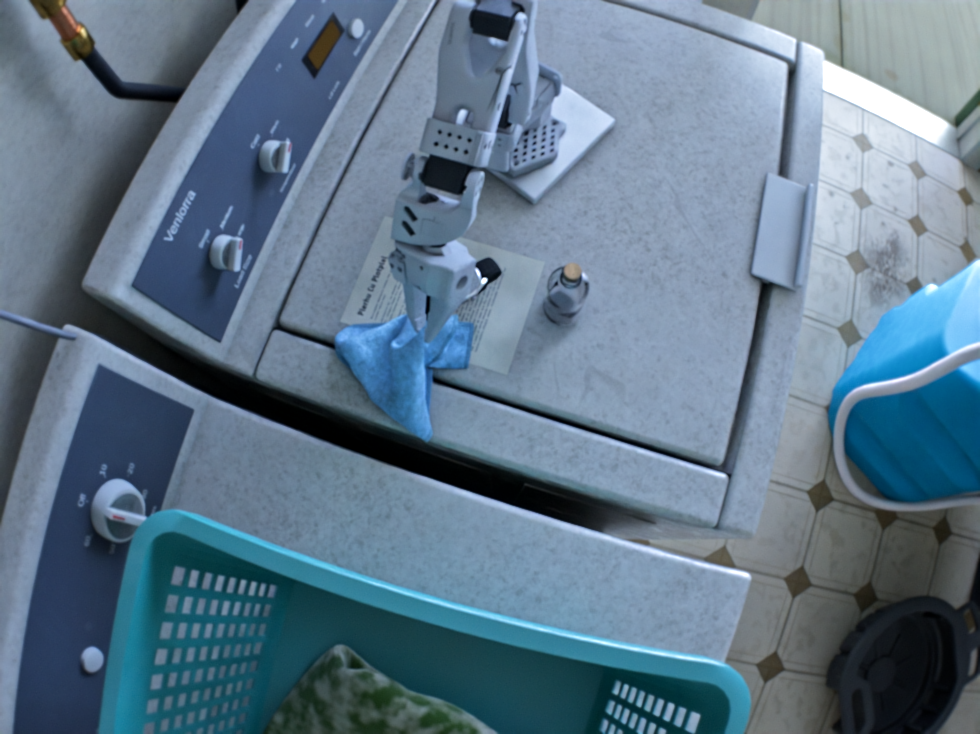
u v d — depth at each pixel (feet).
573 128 2.352
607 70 2.482
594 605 1.956
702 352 2.170
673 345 2.176
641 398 2.128
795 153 2.399
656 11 2.596
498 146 2.023
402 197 1.728
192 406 2.049
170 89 2.021
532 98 1.856
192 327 1.977
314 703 1.720
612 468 2.072
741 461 2.077
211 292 2.018
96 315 2.263
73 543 1.595
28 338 1.872
